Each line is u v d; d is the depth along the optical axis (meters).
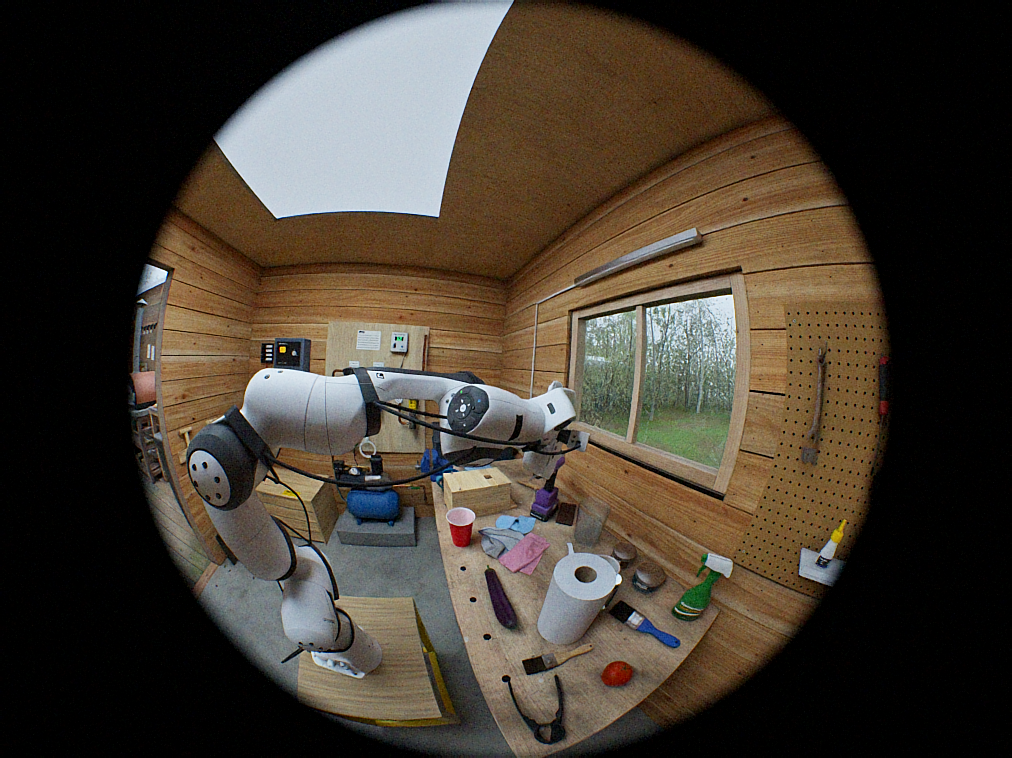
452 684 0.313
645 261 0.595
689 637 0.148
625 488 0.646
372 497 1.304
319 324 1.298
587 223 0.860
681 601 0.242
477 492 0.752
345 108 0.188
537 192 0.746
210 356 0.528
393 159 0.509
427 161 0.561
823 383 0.118
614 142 0.395
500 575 0.475
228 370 0.738
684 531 0.401
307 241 0.879
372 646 0.201
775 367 0.244
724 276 0.363
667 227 0.485
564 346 1.061
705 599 0.197
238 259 0.613
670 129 0.251
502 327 1.909
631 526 0.584
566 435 0.391
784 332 0.216
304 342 1.166
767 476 0.230
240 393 0.893
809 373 0.152
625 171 0.516
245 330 0.907
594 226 0.816
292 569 0.147
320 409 0.194
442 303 1.692
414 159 0.537
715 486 0.372
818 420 0.120
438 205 0.872
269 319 1.074
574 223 0.946
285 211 0.547
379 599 0.400
